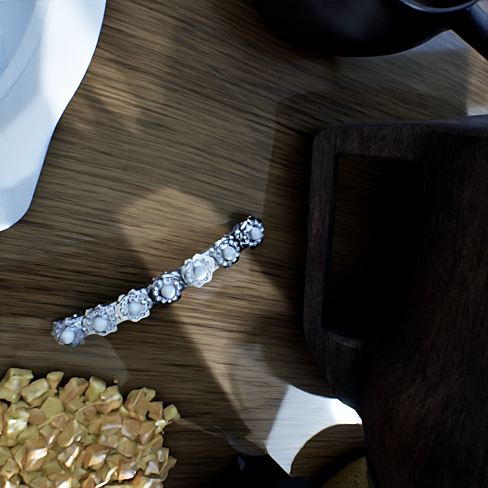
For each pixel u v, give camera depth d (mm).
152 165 167
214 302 197
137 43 152
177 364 201
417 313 160
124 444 189
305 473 257
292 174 189
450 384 146
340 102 186
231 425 225
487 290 135
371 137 162
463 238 140
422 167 158
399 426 161
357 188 203
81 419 182
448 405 146
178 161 170
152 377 199
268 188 187
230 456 232
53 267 167
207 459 227
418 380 156
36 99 128
